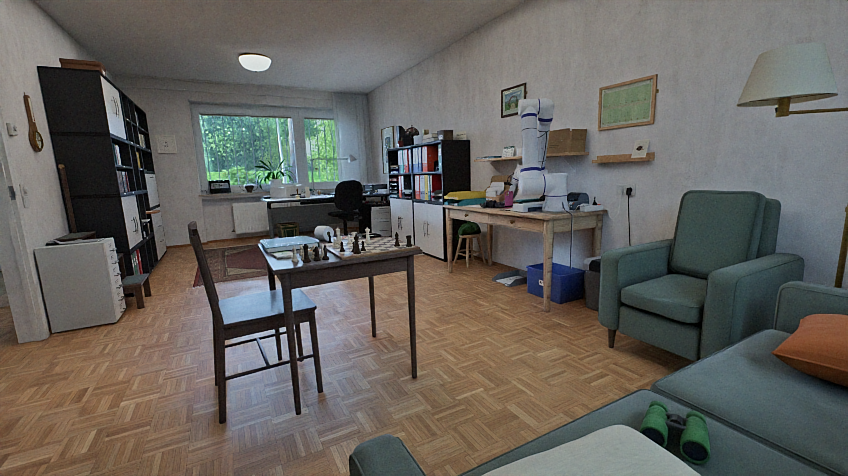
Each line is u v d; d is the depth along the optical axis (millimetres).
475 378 1984
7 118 2551
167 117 5925
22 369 2245
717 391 1076
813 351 1082
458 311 2946
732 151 2240
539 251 3716
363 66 5474
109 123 3443
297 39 4316
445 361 2173
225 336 1647
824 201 1921
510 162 3943
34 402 1898
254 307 1838
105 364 2273
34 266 2637
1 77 2540
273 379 2040
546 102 2876
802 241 2011
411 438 1550
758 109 2112
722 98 2255
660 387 1141
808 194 1971
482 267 4271
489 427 1601
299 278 1651
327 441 1549
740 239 1973
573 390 1848
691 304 1795
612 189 2952
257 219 6745
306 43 4455
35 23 3172
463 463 1408
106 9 3417
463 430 1588
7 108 2567
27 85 2894
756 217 1940
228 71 5500
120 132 3811
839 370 1041
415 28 4106
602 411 1017
